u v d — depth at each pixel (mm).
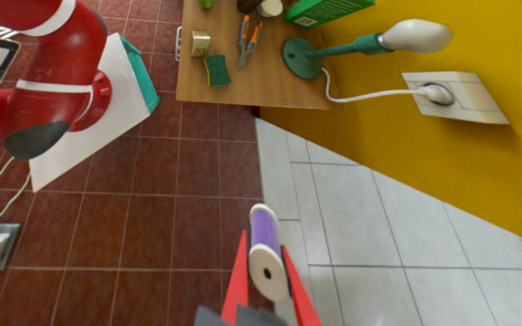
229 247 844
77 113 341
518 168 266
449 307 813
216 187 941
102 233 831
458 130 325
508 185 273
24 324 702
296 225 898
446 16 352
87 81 355
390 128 425
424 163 364
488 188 290
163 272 792
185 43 549
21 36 1224
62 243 807
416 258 878
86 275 770
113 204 879
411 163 384
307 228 896
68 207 861
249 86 505
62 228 828
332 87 523
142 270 790
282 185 967
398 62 422
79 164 938
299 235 882
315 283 814
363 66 499
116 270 784
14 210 842
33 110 287
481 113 279
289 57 537
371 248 882
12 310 714
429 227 936
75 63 338
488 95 294
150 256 810
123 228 844
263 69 531
